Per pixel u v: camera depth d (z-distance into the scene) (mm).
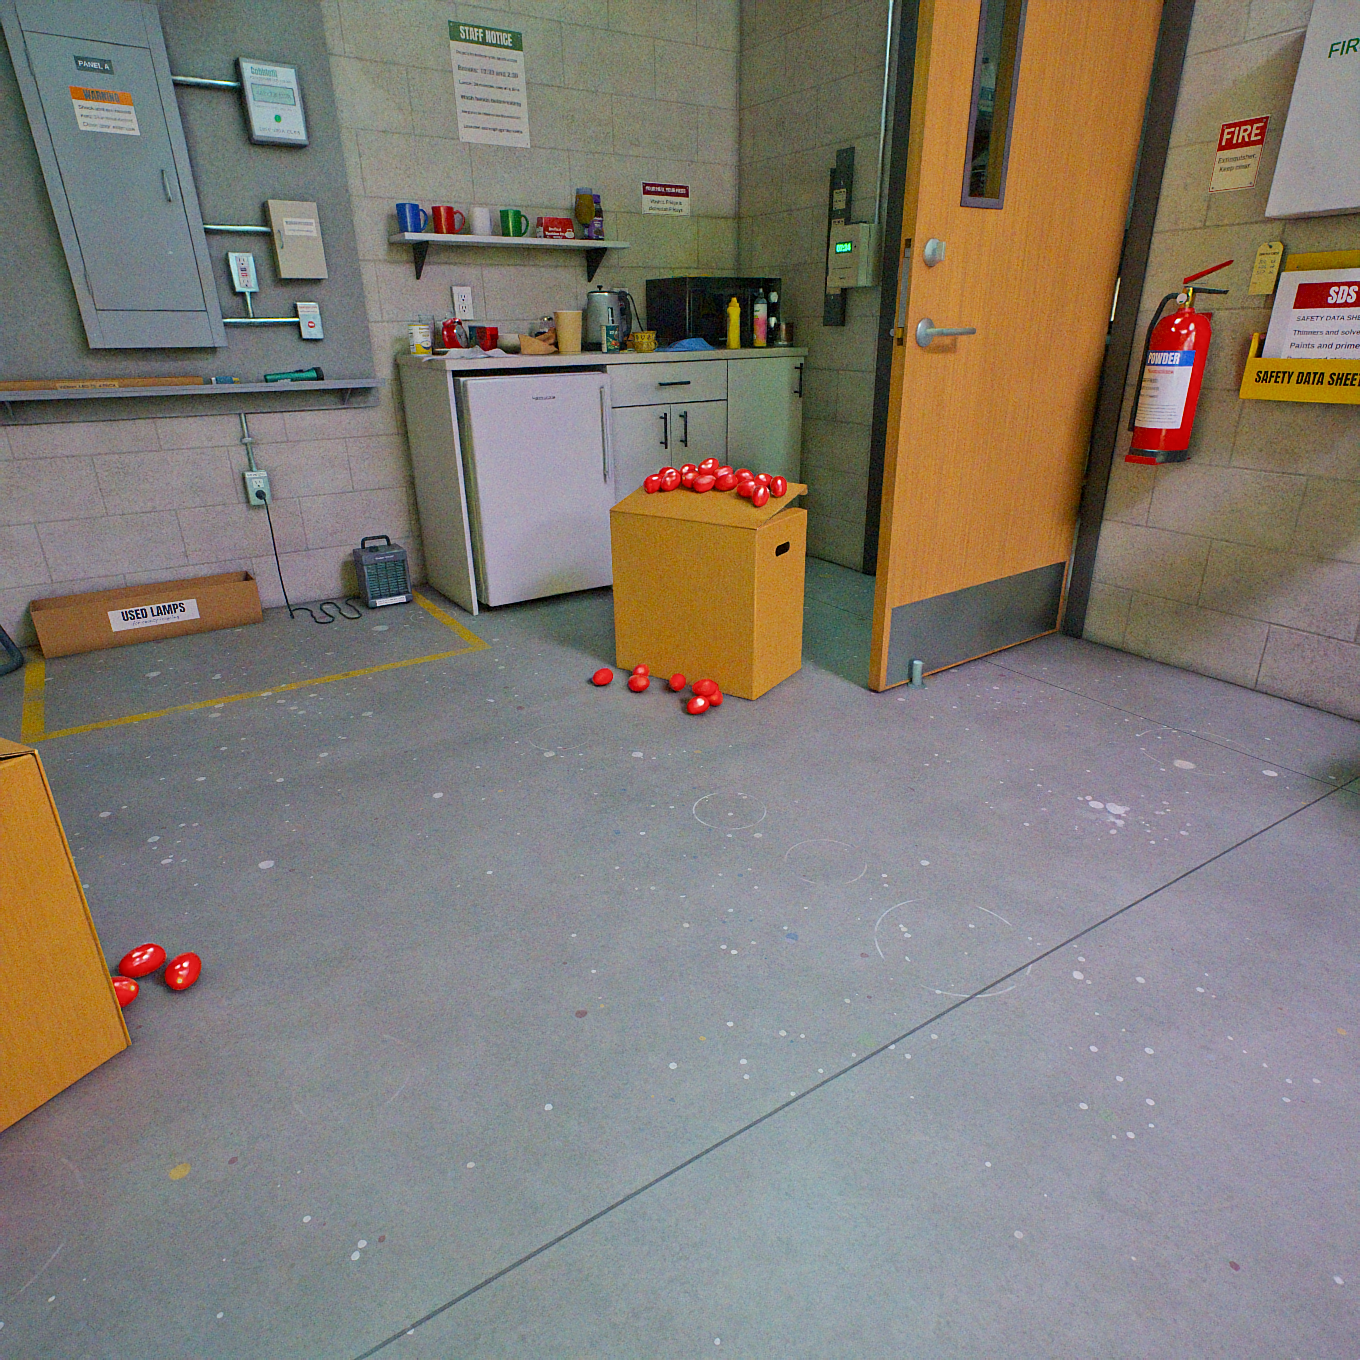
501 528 3236
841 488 3850
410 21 3122
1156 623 2803
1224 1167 1168
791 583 2626
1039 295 2487
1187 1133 1215
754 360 3654
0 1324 1011
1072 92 2318
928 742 2315
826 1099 1268
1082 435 2815
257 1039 1389
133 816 2019
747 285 3693
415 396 3353
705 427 3626
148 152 2748
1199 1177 1155
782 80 3628
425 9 3136
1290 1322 995
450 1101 1273
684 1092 1282
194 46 2819
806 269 3741
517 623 3260
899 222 3279
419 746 2328
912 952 1556
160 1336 993
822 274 3671
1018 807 2007
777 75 3645
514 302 3606
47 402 2890
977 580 2723
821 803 2032
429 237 3177
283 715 2522
